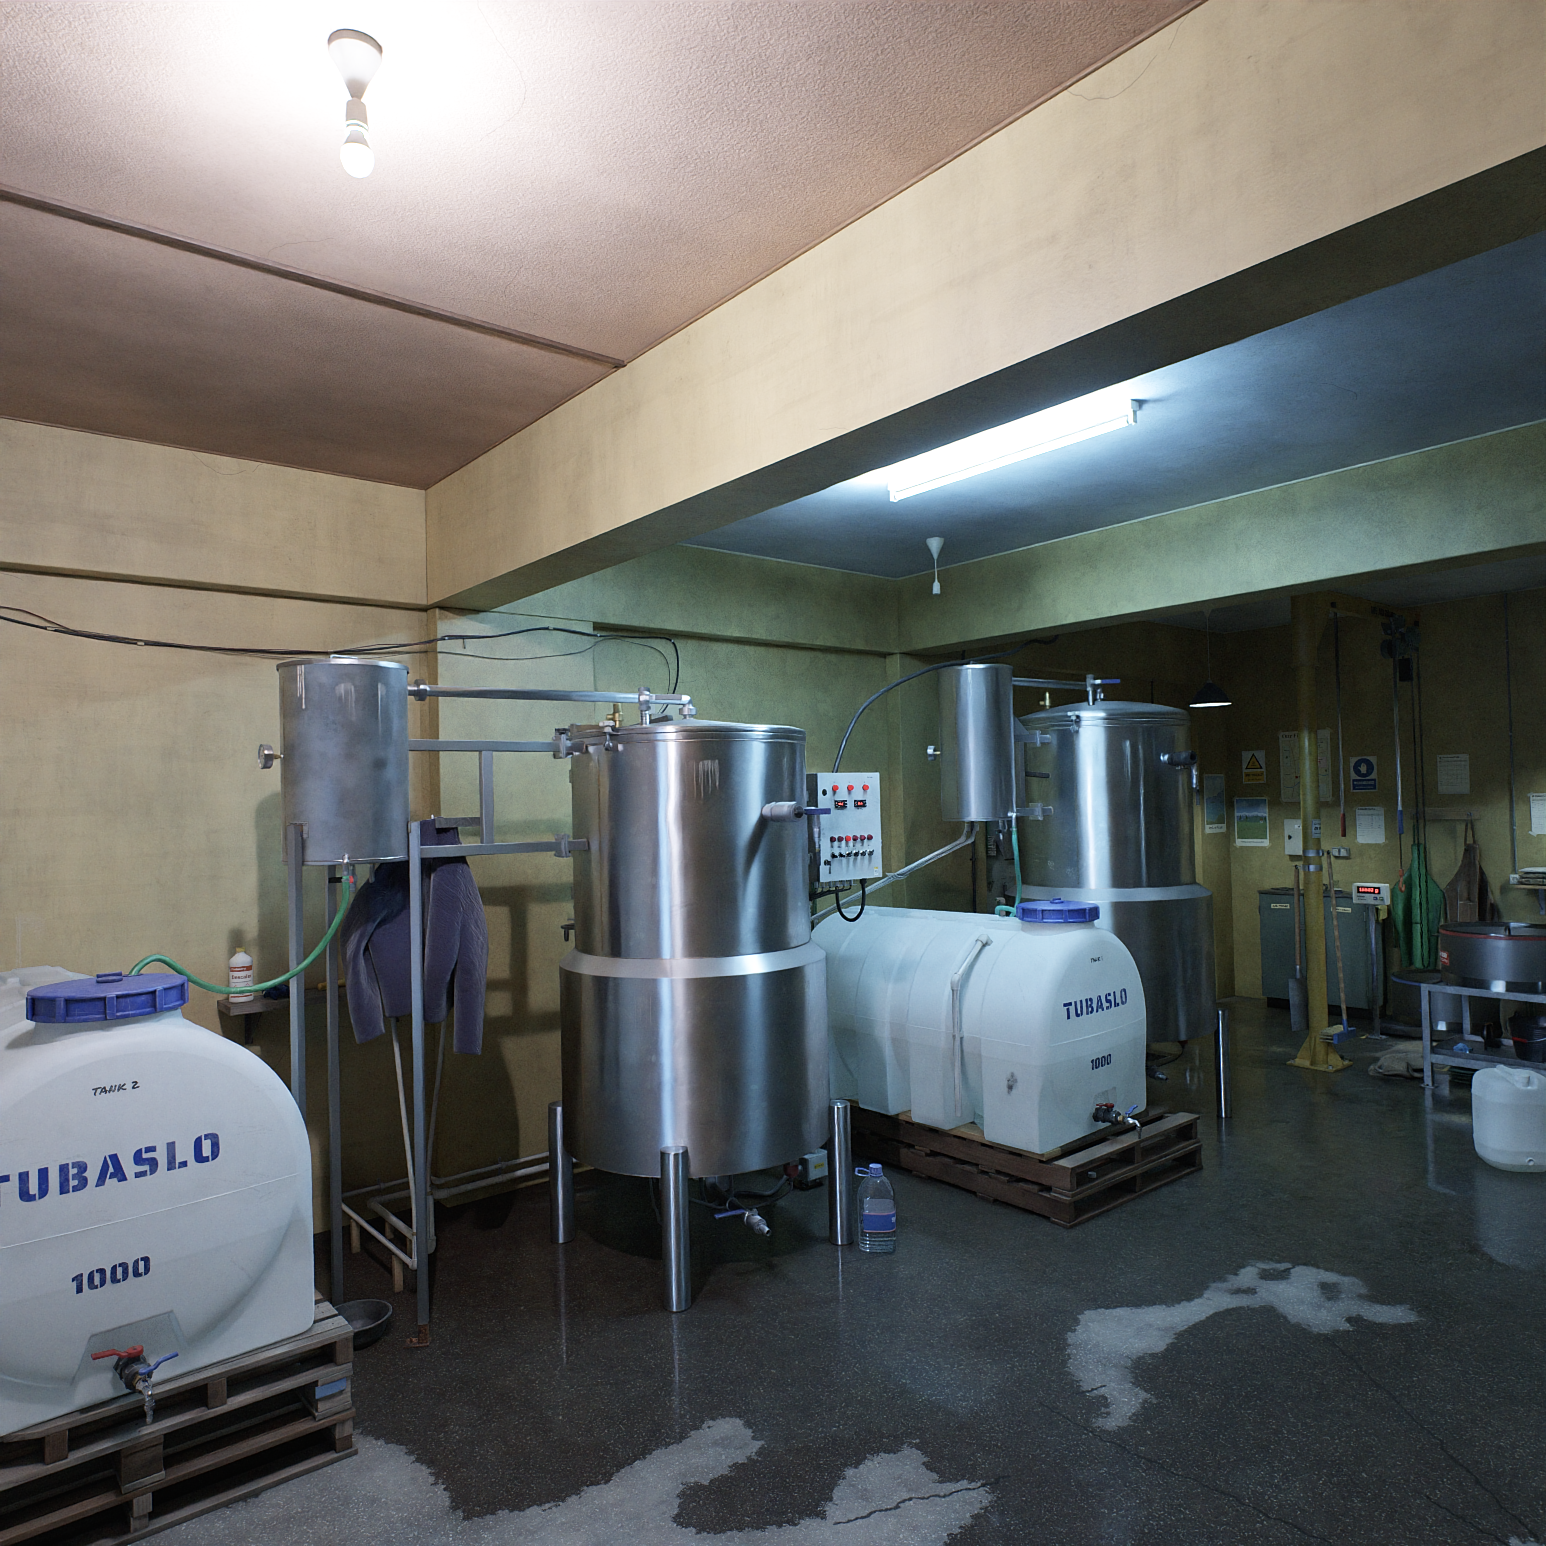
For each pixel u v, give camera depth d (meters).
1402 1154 5.287
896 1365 3.431
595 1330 3.712
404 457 4.498
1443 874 8.261
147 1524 2.708
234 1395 2.874
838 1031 5.445
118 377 3.613
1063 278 2.259
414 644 4.886
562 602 5.371
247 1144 2.888
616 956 4.074
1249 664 9.428
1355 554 4.758
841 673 6.750
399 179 2.526
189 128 2.320
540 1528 2.696
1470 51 1.677
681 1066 3.924
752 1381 3.358
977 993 4.839
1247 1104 6.200
